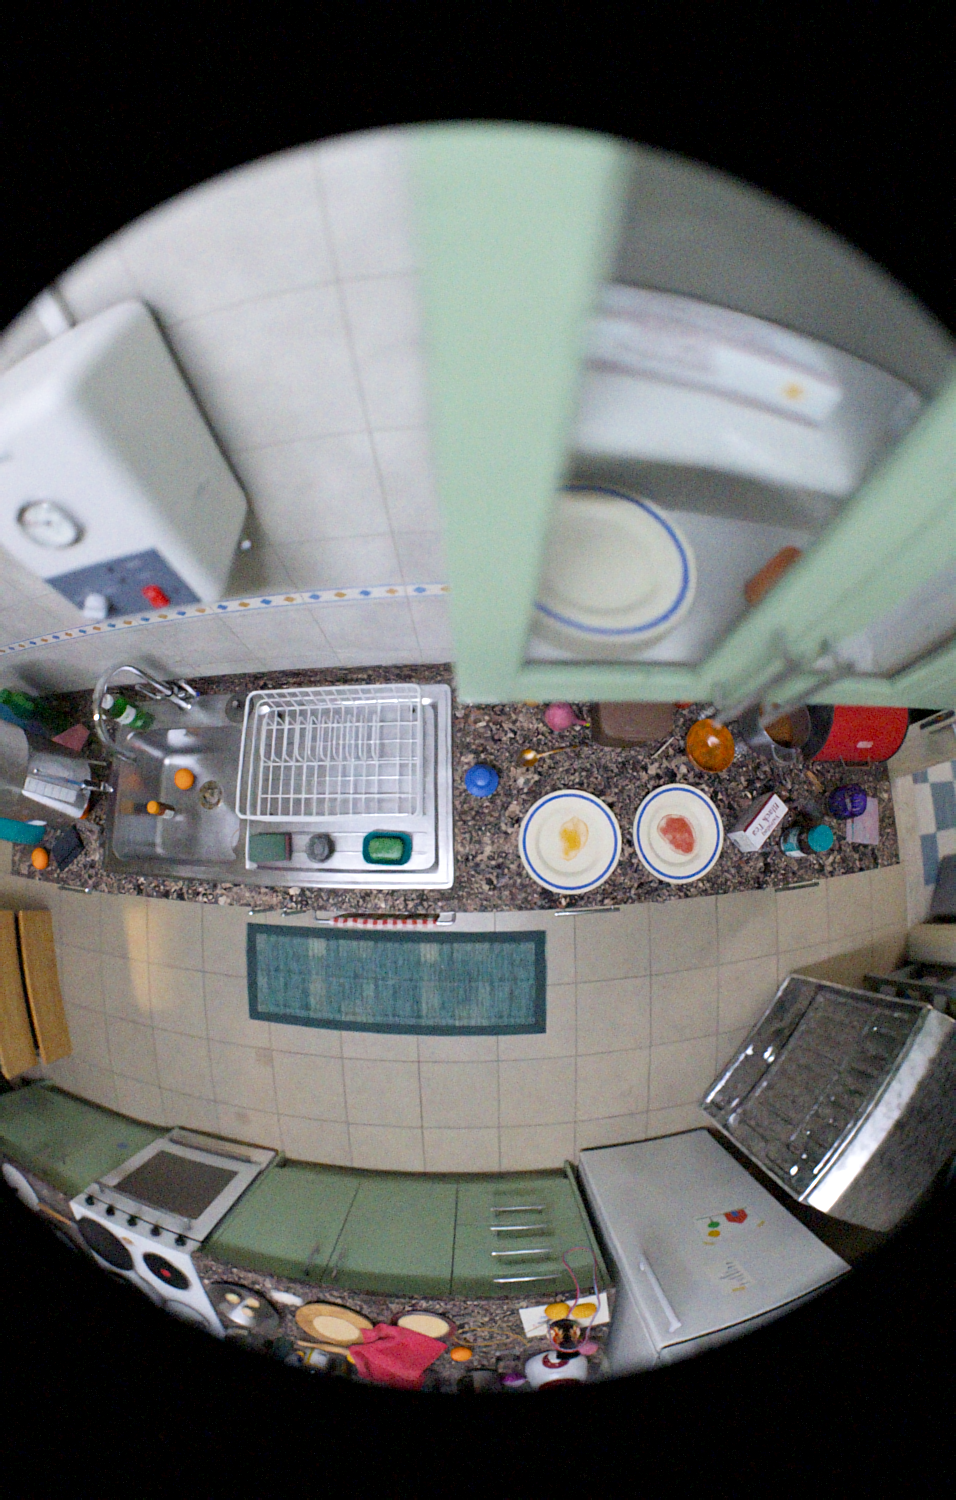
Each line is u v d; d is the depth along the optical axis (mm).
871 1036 1068
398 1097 1657
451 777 1102
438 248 98
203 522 439
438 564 752
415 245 252
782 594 309
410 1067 1694
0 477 228
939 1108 736
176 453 362
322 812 1087
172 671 1072
